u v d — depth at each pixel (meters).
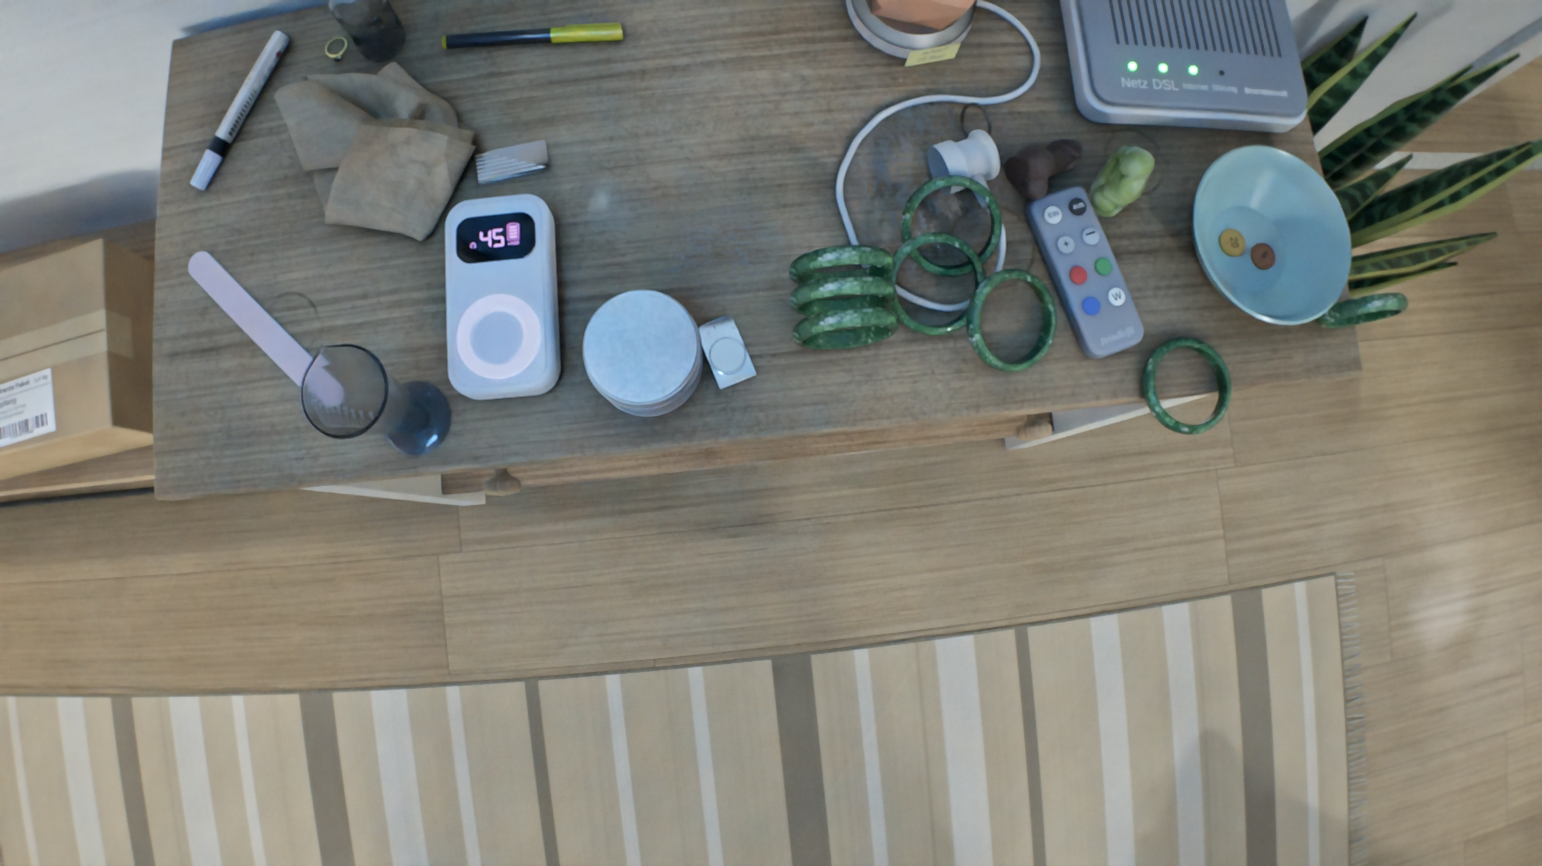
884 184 0.638
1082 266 0.615
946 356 0.623
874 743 1.361
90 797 1.342
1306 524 1.402
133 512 1.407
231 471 0.614
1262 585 1.388
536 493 1.411
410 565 1.398
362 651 1.381
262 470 0.614
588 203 0.636
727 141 0.642
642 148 0.641
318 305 0.628
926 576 1.395
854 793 1.352
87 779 1.346
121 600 1.389
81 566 1.395
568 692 1.371
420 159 0.607
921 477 1.413
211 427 0.618
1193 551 1.398
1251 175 0.614
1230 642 1.375
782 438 0.626
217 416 0.619
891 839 1.343
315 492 1.411
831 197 0.637
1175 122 0.630
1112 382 0.621
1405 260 0.797
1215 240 0.628
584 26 0.642
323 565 1.397
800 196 0.637
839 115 0.644
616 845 1.342
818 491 1.411
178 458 0.616
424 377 0.622
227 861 1.333
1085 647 1.377
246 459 0.615
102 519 1.405
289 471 0.614
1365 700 1.365
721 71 0.648
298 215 0.637
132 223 1.001
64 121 0.760
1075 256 0.615
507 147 0.639
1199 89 0.610
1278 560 1.395
